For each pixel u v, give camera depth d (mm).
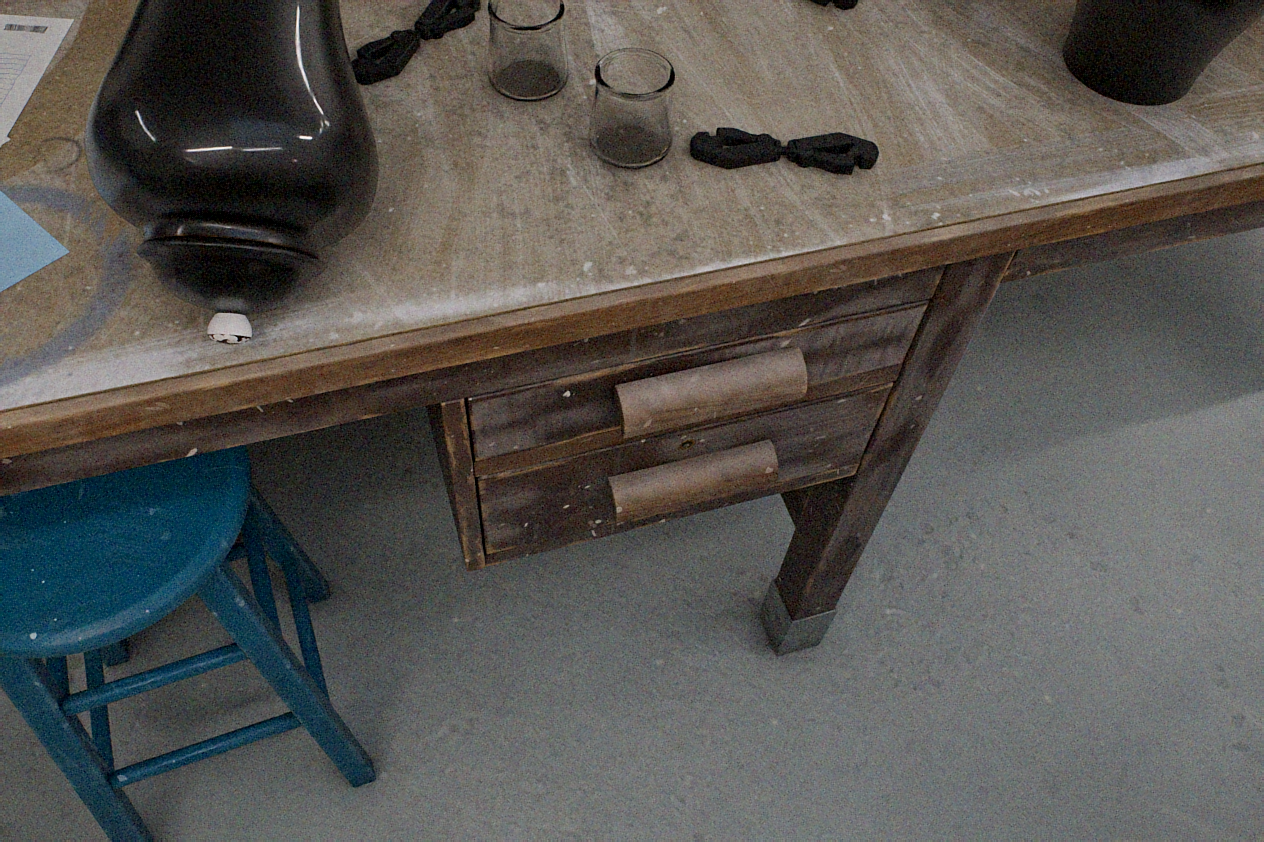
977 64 943
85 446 736
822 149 850
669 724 1501
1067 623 1629
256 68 620
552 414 878
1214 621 1645
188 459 1006
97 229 767
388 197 803
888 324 925
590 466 965
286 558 1418
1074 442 1832
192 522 967
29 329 711
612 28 944
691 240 795
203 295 660
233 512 981
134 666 1507
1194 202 878
